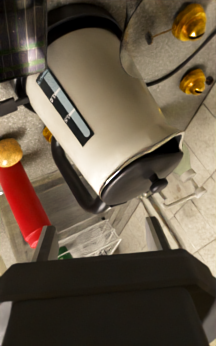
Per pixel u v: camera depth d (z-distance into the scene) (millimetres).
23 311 134
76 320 128
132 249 1675
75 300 138
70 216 1174
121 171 335
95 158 351
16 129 529
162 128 340
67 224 1159
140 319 126
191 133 910
